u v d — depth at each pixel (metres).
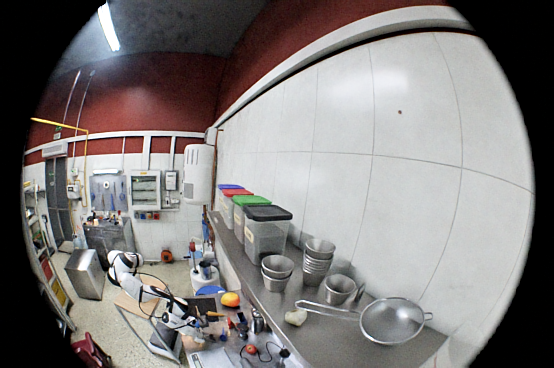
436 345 0.114
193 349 0.593
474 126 0.137
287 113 0.738
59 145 0.804
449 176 0.218
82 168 1.408
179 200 2.618
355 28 0.309
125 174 1.996
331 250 0.437
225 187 0.892
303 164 0.650
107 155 1.719
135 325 1.009
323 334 0.255
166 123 2.225
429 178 0.263
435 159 0.246
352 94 0.429
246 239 0.552
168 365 0.717
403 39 0.218
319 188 0.577
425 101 0.240
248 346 0.681
